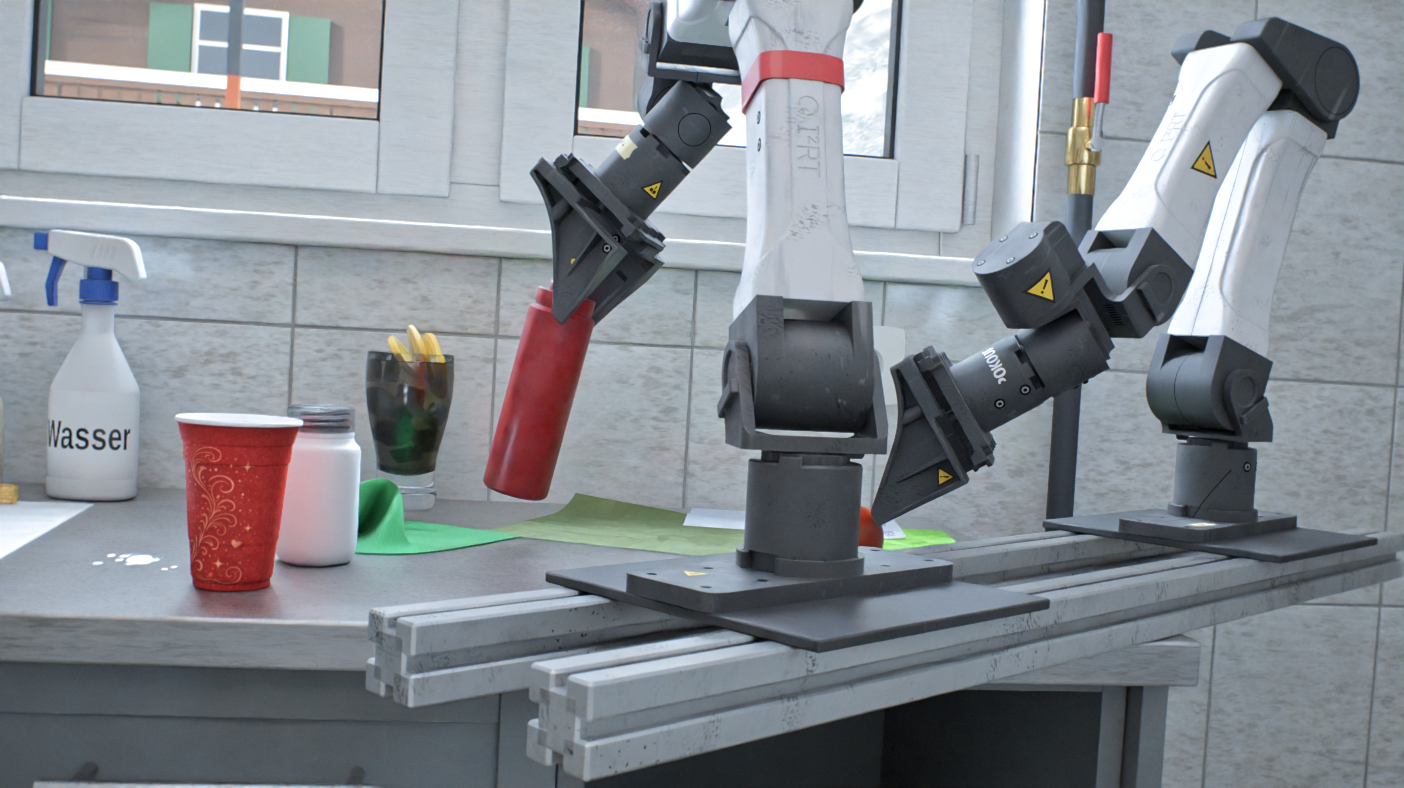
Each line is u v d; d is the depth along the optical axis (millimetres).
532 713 866
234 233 1337
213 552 868
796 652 626
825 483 719
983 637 735
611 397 1427
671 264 1400
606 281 1143
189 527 877
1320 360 1538
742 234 1570
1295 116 1086
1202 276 1102
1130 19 1488
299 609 834
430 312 1397
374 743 860
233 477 863
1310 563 1054
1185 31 1498
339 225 1351
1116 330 1022
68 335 1348
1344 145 1531
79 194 1466
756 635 639
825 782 1457
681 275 1431
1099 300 1012
